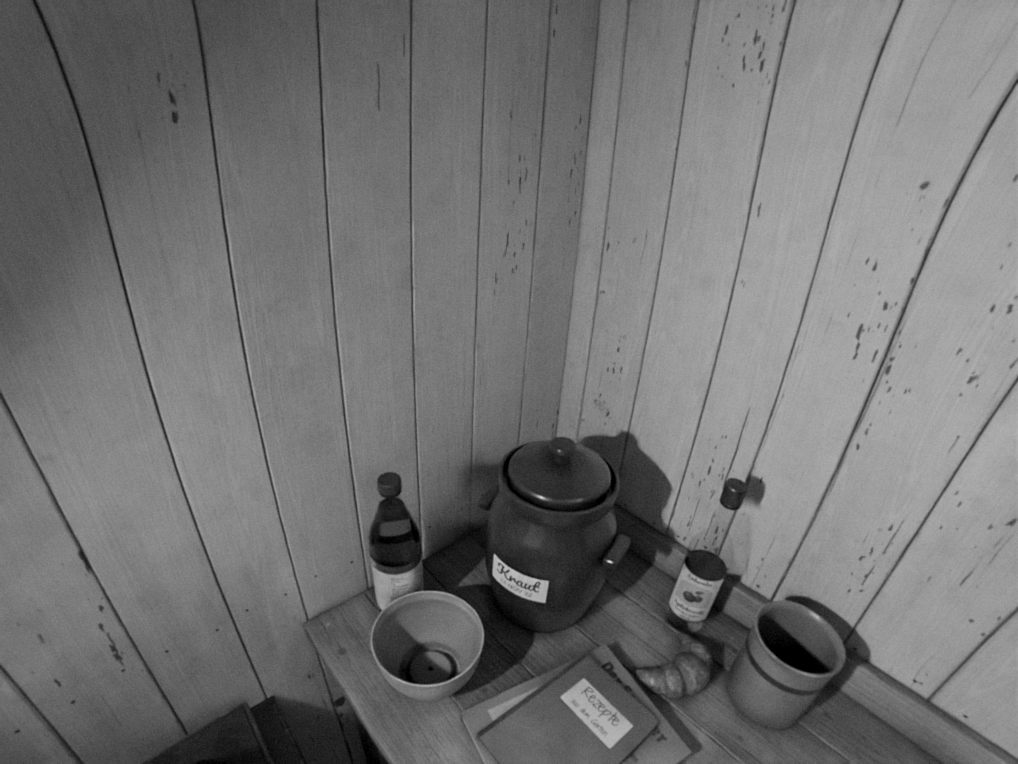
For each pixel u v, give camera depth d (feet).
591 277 2.946
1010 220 1.474
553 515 2.185
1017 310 1.516
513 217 2.526
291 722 2.865
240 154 1.575
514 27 2.068
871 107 1.651
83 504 1.632
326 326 2.069
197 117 1.440
